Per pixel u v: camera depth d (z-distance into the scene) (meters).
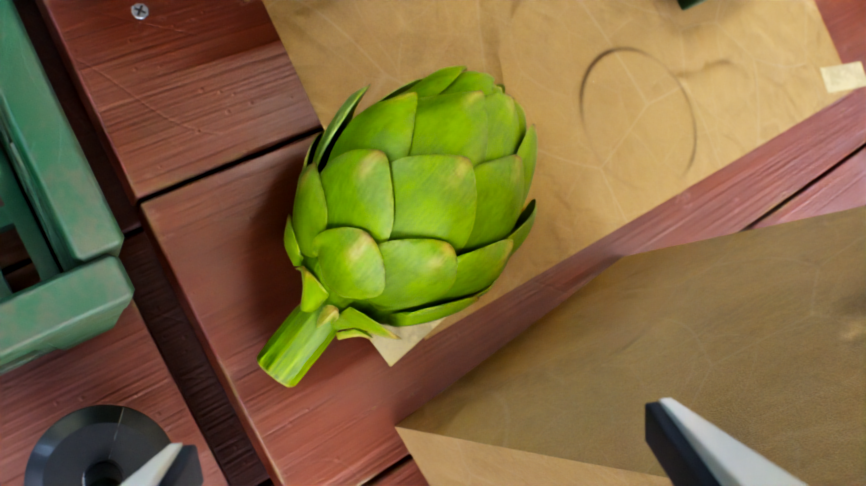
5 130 0.203
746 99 0.452
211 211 0.293
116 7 0.289
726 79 0.447
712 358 0.208
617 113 0.400
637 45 0.417
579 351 0.276
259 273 0.298
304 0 0.327
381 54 0.340
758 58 0.465
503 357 0.324
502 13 0.376
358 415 0.307
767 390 0.176
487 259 0.253
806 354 0.181
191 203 0.290
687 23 0.439
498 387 0.287
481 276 0.257
